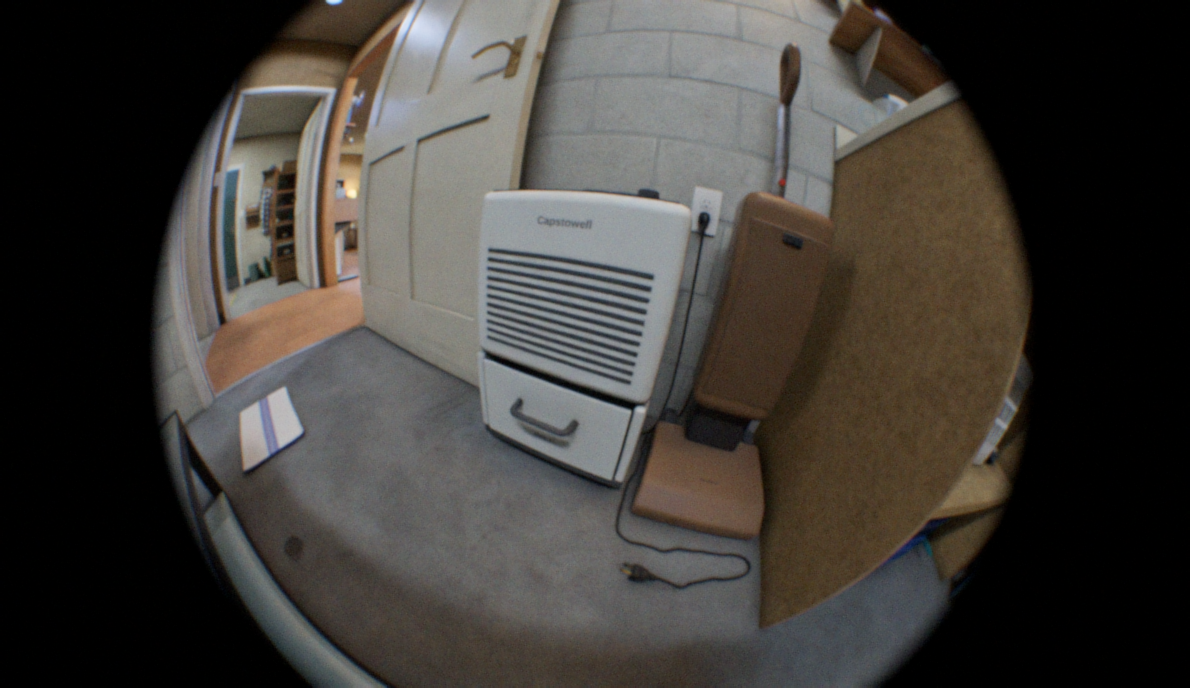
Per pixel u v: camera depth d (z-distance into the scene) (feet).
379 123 2.014
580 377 1.382
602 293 1.180
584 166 2.017
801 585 0.678
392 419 1.921
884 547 0.347
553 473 1.838
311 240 4.446
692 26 1.083
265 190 4.236
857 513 0.606
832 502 0.819
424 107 1.689
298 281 5.734
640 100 1.621
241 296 3.565
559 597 0.992
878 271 0.836
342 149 9.877
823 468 1.023
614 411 1.368
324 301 4.232
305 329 2.898
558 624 0.839
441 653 0.507
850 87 0.736
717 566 1.187
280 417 1.272
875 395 0.769
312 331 2.904
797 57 0.627
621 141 1.828
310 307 3.784
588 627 0.841
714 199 1.746
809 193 1.418
